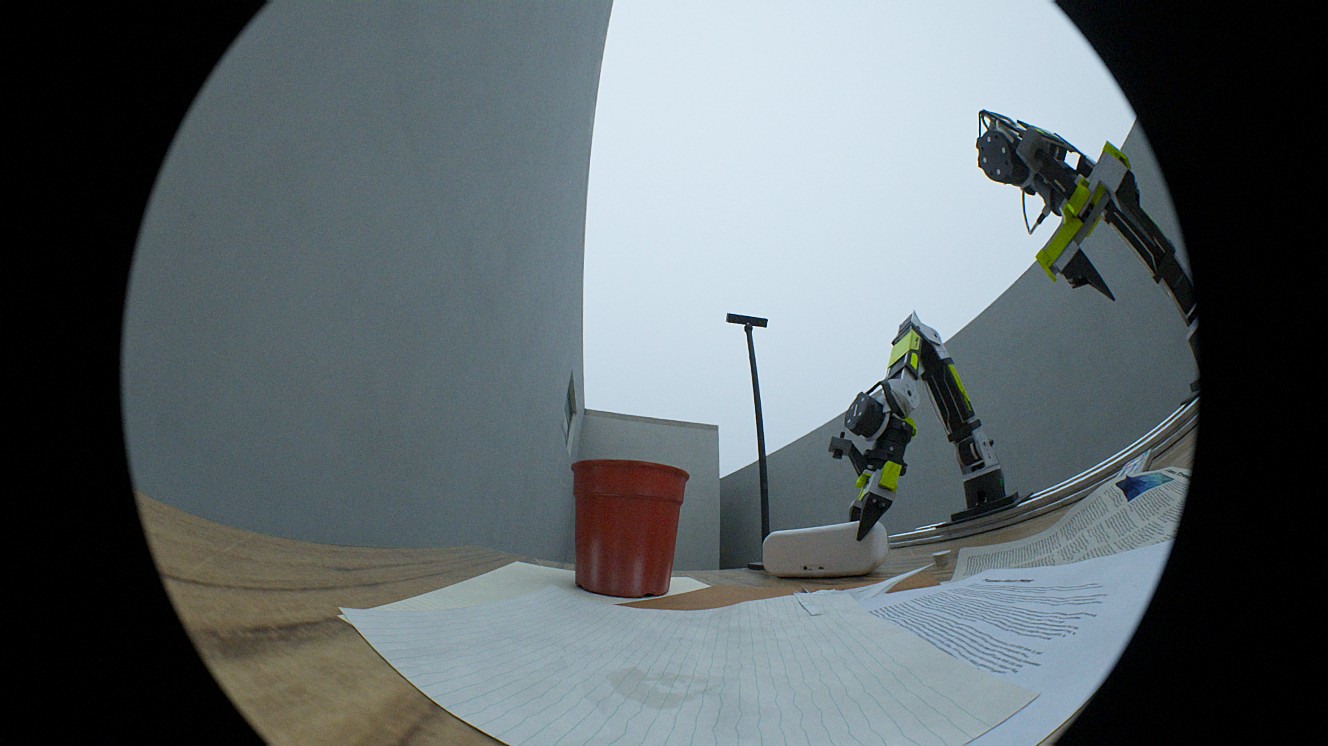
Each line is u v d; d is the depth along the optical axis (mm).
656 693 81
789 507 4098
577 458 4726
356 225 239
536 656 102
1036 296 1025
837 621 138
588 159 1582
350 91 118
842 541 335
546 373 1722
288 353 167
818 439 3791
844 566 315
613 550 298
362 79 123
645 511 323
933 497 1859
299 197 128
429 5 119
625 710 66
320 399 227
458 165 431
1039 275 970
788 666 94
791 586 317
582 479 349
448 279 532
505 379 1021
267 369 136
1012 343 1283
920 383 2271
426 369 505
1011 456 1183
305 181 127
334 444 253
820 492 3502
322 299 213
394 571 154
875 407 380
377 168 235
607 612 200
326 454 235
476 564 302
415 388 471
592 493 333
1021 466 1072
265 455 127
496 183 618
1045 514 170
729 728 52
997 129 107
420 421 495
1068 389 748
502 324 912
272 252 116
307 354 200
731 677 90
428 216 400
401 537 398
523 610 173
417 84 218
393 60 146
